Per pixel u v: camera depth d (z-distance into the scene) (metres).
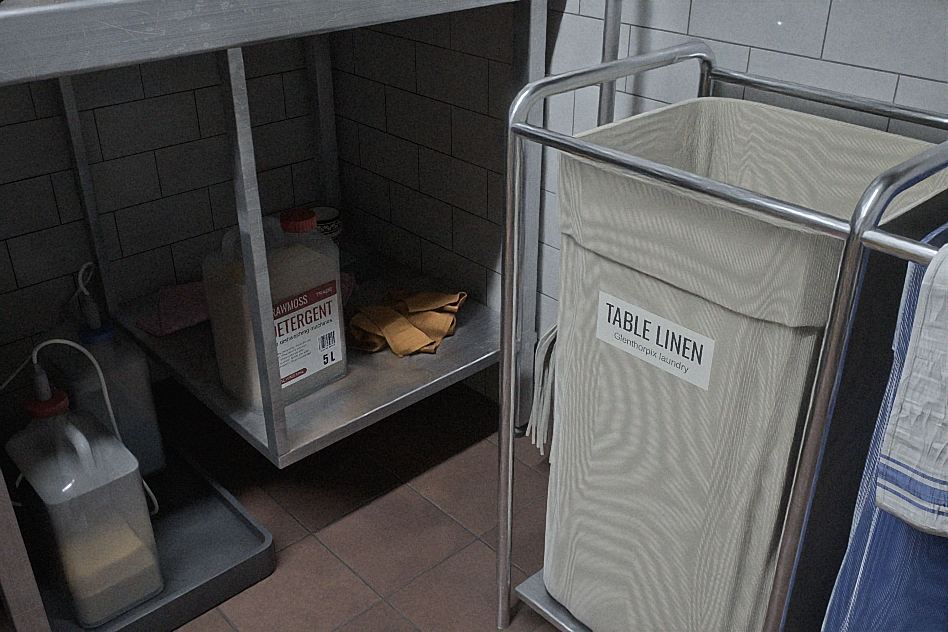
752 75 1.169
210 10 1.007
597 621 1.216
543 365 1.524
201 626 1.356
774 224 0.816
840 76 1.117
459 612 1.380
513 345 1.120
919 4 1.023
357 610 1.384
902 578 0.852
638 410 1.043
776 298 0.846
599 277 1.015
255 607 1.389
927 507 0.745
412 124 1.782
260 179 1.946
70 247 1.714
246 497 1.615
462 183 1.727
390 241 1.973
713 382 0.938
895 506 0.771
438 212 1.812
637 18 1.311
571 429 1.135
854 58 1.097
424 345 1.608
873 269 0.848
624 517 1.116
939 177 1.009
